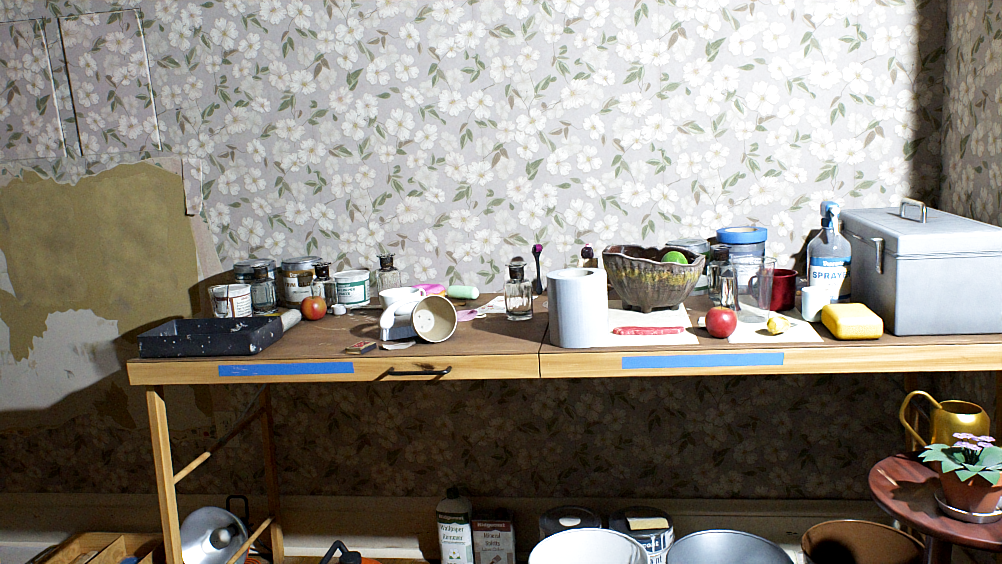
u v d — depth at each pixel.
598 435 2.130
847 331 1.402
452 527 2.132
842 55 1.838
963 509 1.154
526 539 2.207
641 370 1.460
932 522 1.153
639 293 1.690
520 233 2.045
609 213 1.999
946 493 1.173
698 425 2.081
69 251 2.259
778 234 1.946
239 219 2.158
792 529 2.080
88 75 2.136
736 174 1.931
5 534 2.484
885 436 2.011
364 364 1.543
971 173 1.688
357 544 2.294
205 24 2.057
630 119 1.942
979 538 1.102
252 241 2.166
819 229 1.928
